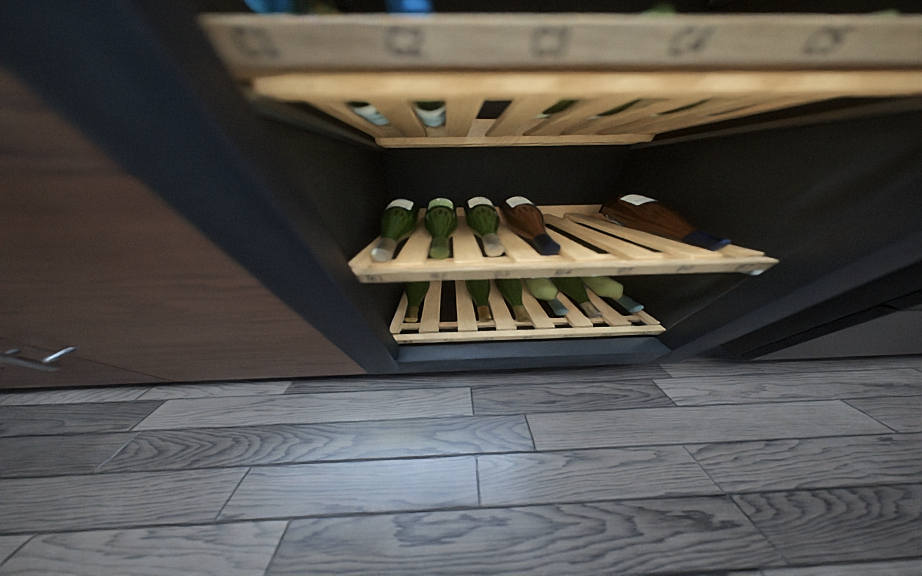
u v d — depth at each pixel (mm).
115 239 176
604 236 401
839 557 295
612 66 136
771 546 305
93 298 235
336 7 339
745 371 570
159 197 142
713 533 316
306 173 244
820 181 266
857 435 432
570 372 577
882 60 138
